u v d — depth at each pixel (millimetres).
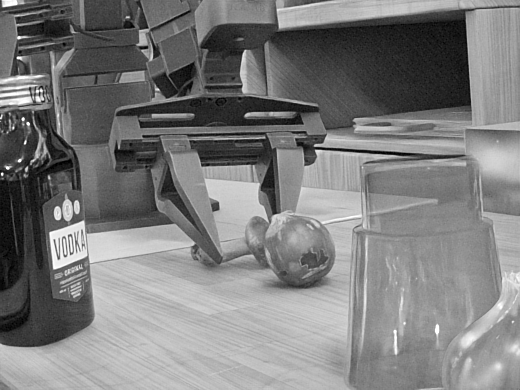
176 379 471
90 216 1067
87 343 544
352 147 1328
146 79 1131
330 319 556
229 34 704
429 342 497
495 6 1091
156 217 1038
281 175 725
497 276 623
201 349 517
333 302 594
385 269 670
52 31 712
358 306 579
